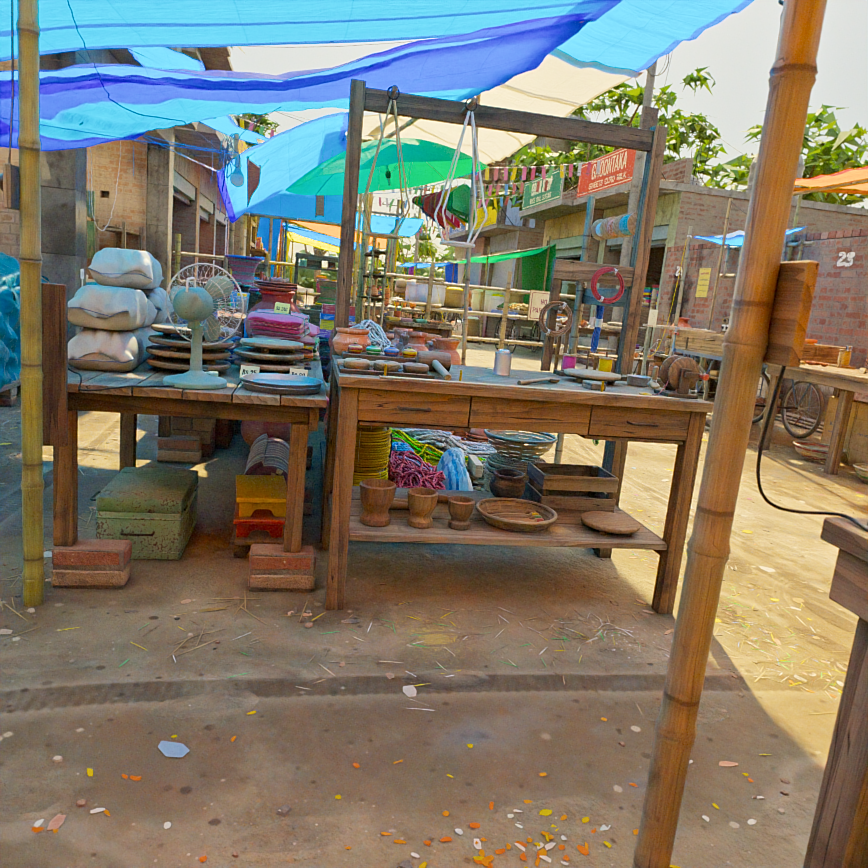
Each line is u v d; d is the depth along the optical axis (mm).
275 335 3089
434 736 1784
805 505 4496
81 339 2504
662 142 2937
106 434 4563
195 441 4049
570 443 5778
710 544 1050
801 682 2238
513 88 5063
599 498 3044
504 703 1960
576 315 3592
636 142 2926
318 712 1836
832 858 1028
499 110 2807
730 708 2047
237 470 4025
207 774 1571
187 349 2706
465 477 3612
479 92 4941
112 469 3808
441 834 1463
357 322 7847
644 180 2989
